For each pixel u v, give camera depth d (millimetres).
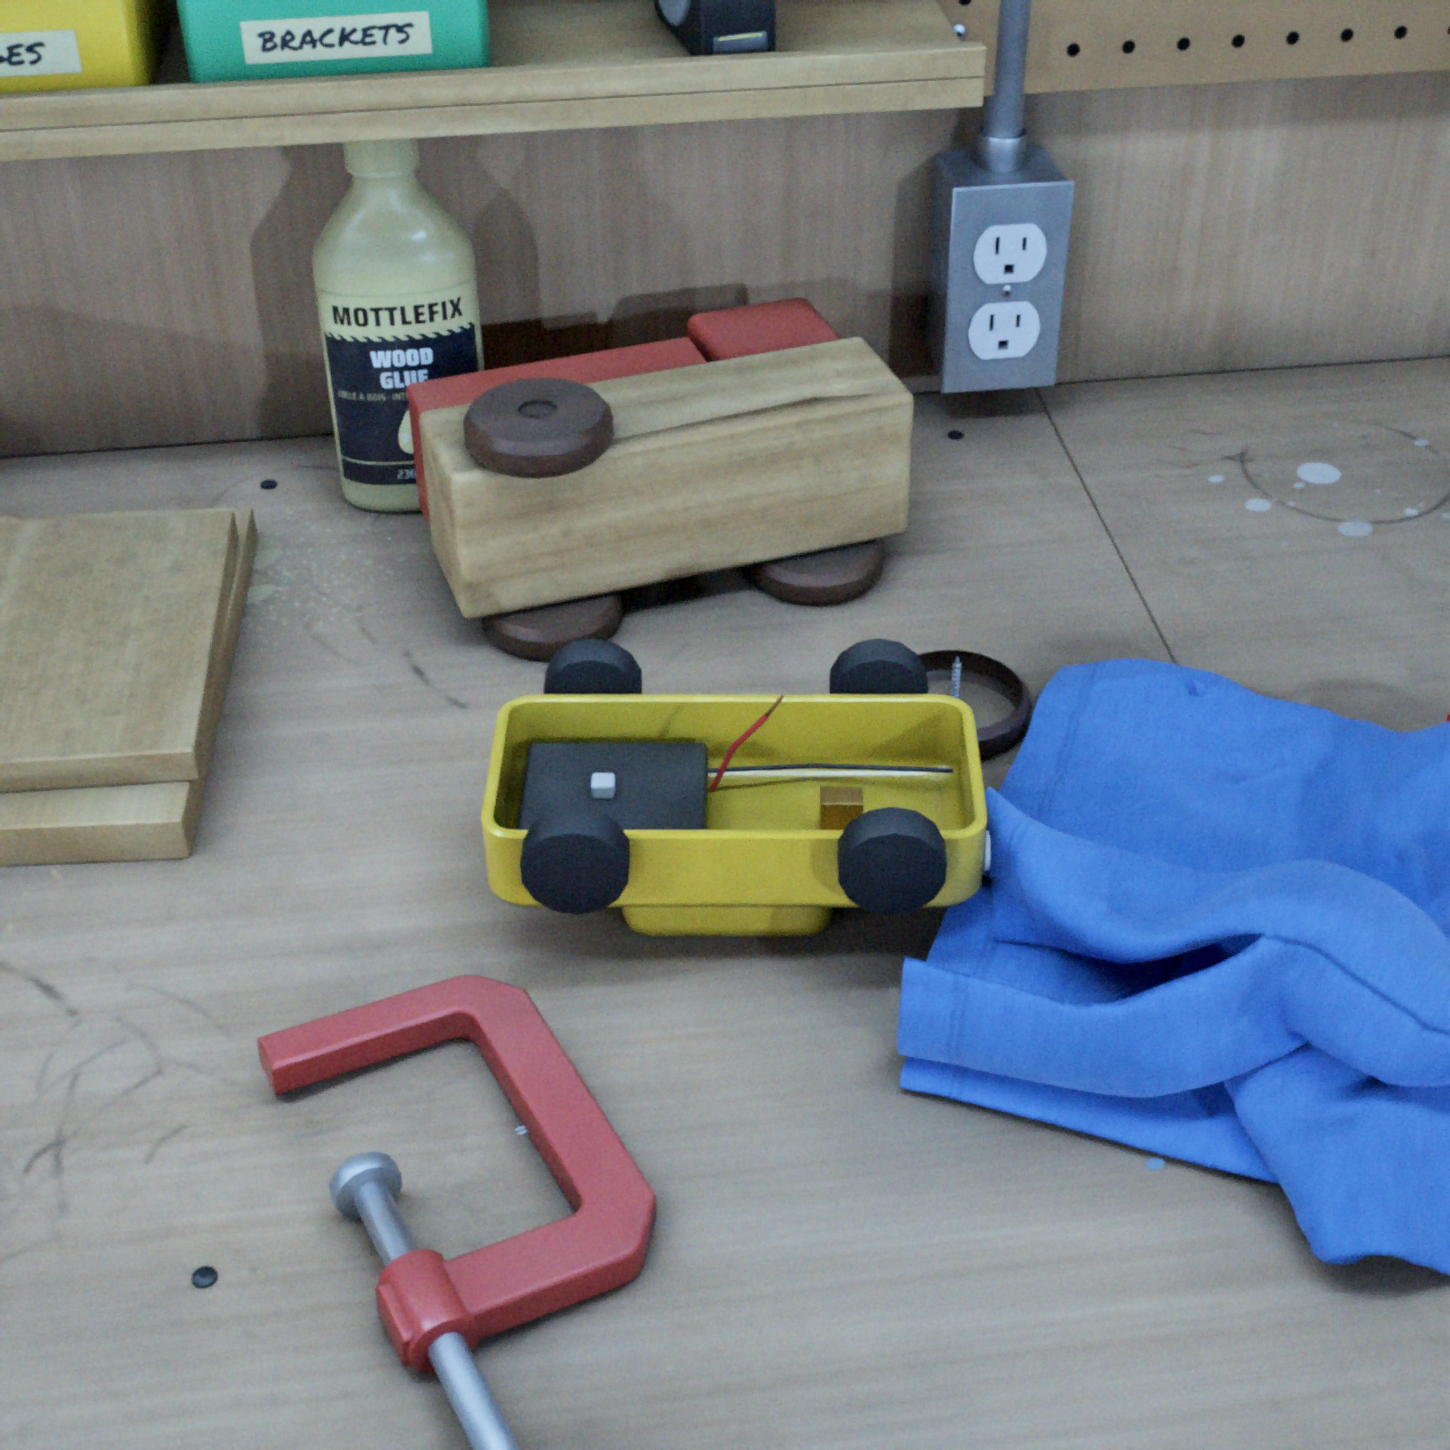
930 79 833
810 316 957
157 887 776
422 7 803
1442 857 763
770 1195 660
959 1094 686
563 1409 599
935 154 1001
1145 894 707
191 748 787
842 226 1017
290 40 802
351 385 940
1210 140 1015
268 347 1016
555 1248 624
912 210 1017
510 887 720
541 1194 661
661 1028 718
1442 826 769
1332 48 966
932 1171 667
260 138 812
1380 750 812
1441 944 668
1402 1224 623
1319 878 675
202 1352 615
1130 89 994
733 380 900
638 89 820
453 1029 709
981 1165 669
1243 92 1002
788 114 834
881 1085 696
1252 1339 616
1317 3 953
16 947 752
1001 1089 685
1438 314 1089
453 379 911
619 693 770
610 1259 622
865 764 780
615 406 883
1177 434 1036
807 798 769
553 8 903
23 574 882
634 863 712
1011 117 963
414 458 929
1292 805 796
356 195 900
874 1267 637
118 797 788
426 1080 699
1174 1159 670
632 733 775
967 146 1001
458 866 785
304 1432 593
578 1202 645
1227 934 664
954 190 960
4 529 910
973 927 737
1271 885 674
